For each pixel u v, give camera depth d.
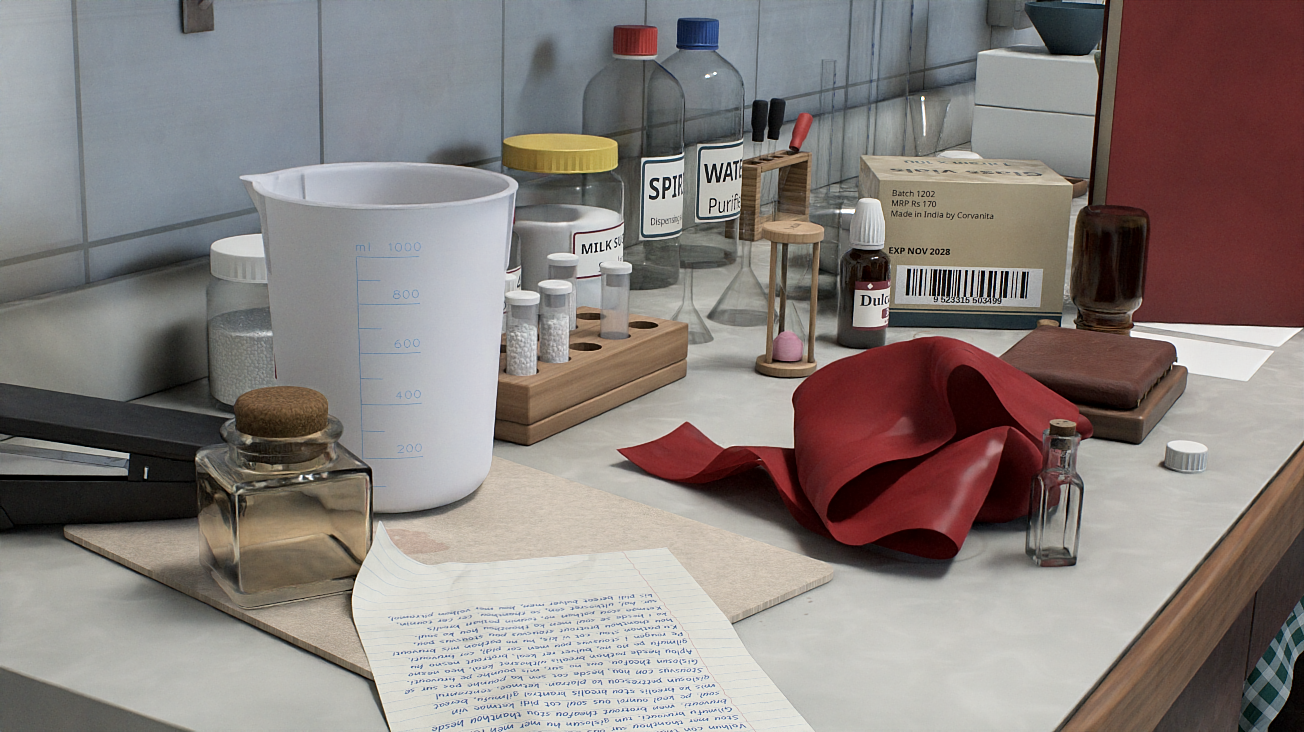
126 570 0.808
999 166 1.315
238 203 1.124
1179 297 1.299
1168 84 1.260
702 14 1.581
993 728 0.683
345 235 0.819
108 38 1.013
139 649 0.729
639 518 0.879
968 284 1.266
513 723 0.669
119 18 1.018
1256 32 1.250
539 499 0.901
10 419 0.819
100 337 1.024
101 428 0.828
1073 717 0.696
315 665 0.719
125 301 1.036
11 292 0.983
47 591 0.782
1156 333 1.277
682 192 1.371
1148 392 1.071
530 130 1.383
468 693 0.688
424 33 1.255
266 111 1.132
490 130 1.339
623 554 0.831
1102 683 0.726
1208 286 1.296
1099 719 0.696
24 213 0.982
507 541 0.844
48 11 0.974
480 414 0.876
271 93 1.133
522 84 1.365
